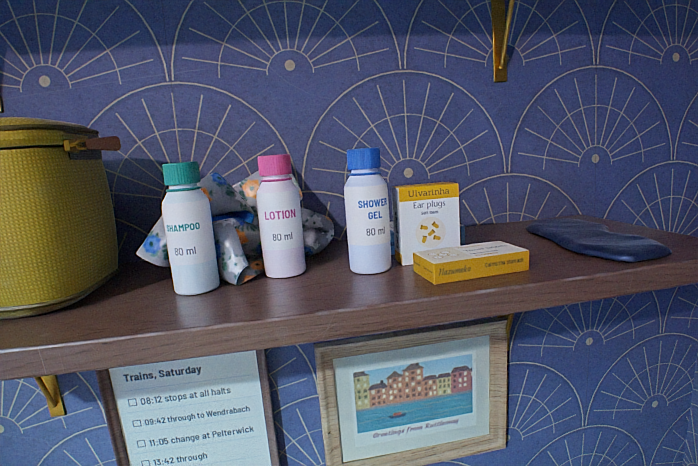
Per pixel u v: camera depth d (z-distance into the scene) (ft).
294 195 1.223
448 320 1.015
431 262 1.091
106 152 1.539
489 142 1.784
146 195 1.588
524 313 1.949
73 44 1.460
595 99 1.836
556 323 1.989
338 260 1.409
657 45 1.846
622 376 2.114
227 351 0.936
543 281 1.050
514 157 1.814
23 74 1.447
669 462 2.283
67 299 1.057
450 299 1.007
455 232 1.296
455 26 1.680
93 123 1.515
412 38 1.660
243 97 1.590
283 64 1.595
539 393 2.039
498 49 1.716
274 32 1.571
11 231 0.969
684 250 1.210
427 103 1.712
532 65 1.761
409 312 0.995
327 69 1.625
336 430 1.854
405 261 1.287
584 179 1.890
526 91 1.775
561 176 1.867
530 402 2.039
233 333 0.932
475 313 1.025
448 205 1.278
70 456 1.700
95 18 1.459
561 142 1.841
